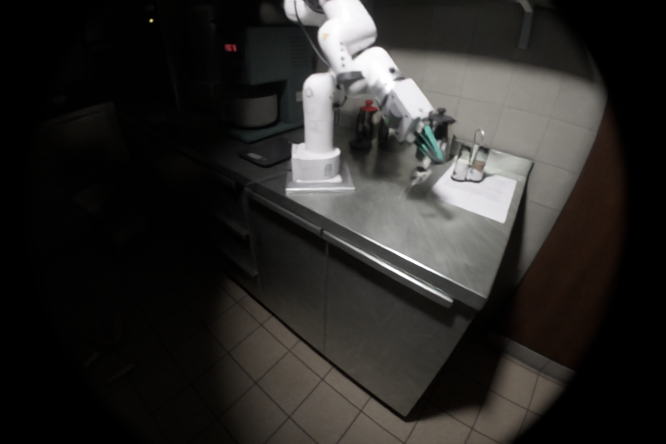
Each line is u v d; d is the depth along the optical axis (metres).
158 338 1.195
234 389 1.029
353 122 1.228
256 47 0.918
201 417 0.925
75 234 1.746
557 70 0.682
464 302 0.484
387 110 0.561
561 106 0.716
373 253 0.591
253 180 0.801
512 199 0.732
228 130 1.104
